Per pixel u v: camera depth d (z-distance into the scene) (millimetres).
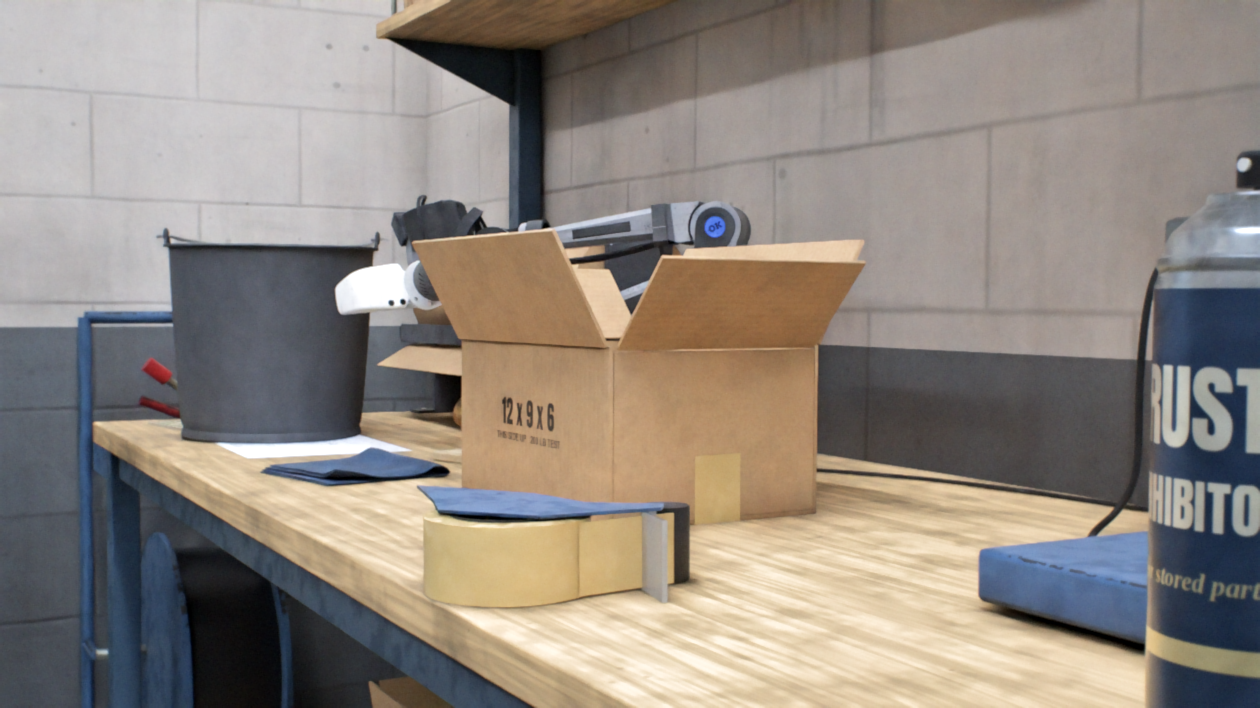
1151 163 1335
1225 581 460
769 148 1892
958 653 771
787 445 1262
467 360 1409
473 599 882
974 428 1552
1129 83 1357
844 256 1308
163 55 2757
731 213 1585
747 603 896
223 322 1856
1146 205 1341
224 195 2824
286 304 1859
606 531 916
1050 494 1394
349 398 1946
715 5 2005
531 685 772
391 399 3010
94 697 2584
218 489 1438
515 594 880
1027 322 1479
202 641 2271
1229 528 459
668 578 947
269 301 1852
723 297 1167
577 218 2397
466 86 2822
